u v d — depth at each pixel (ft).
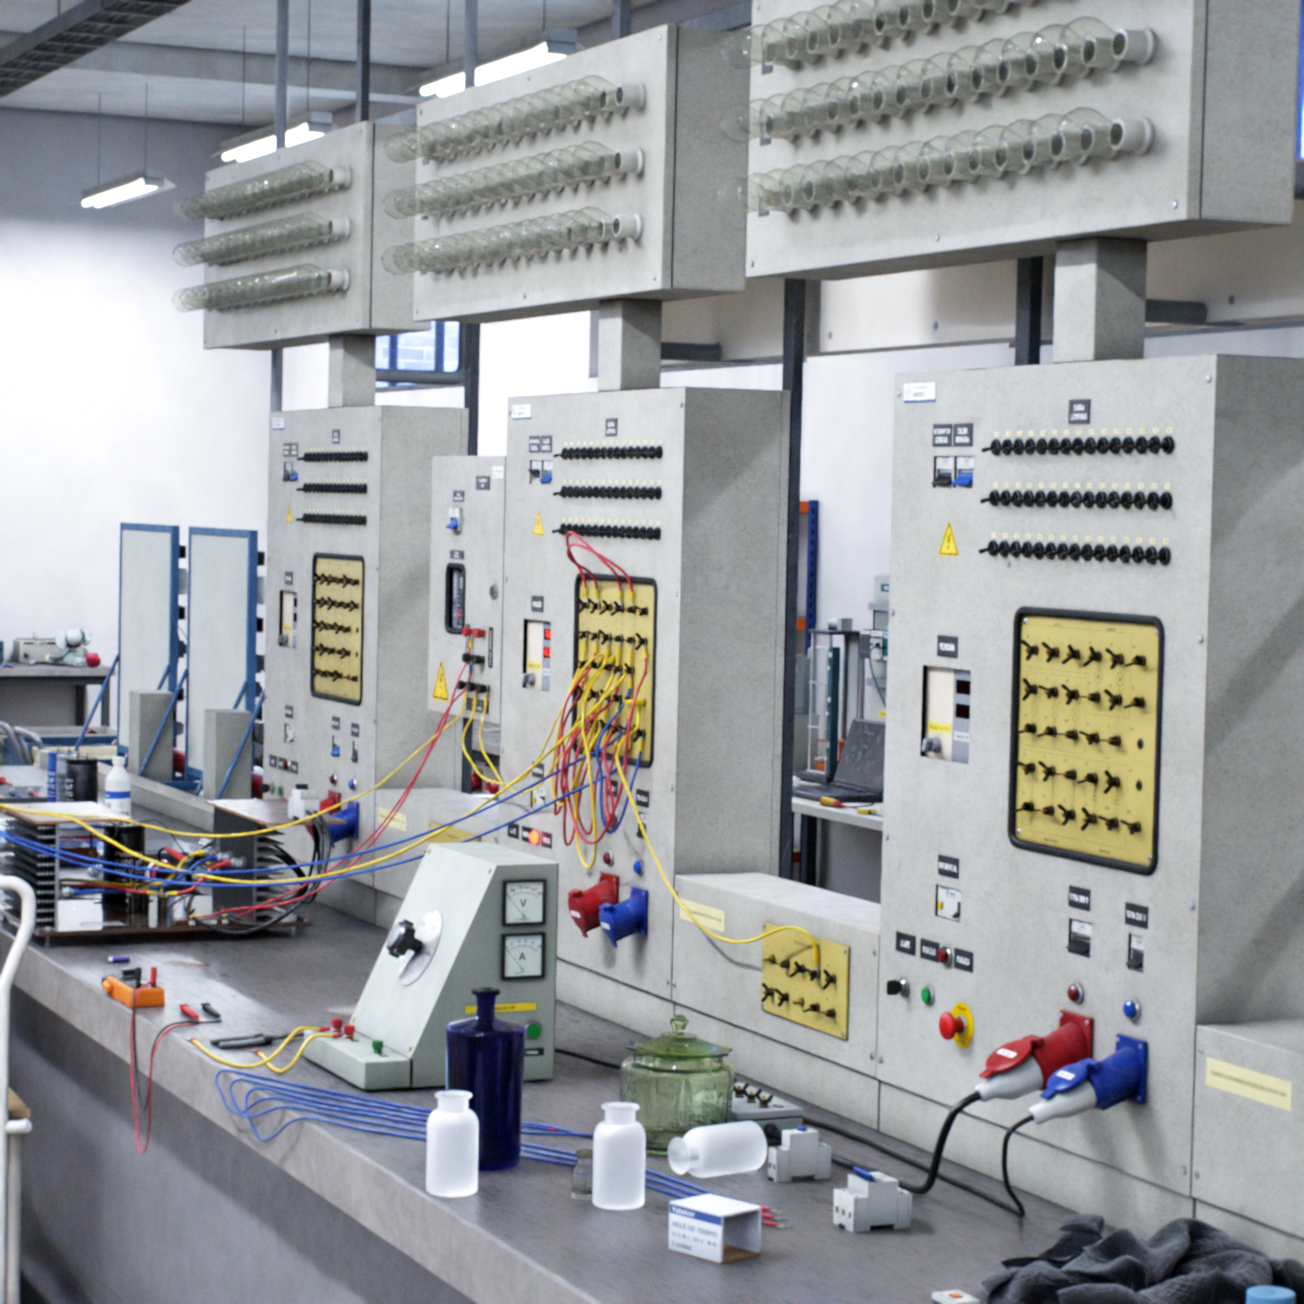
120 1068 18.617
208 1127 16.871
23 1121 18.573
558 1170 13.590
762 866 16.912
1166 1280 11.240
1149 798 12.484
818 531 35.644
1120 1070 12.463
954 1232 12.594
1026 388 13.339
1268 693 12.230
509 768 18.901
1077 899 12.949
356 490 21.345
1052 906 13.140
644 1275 11.775
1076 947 12.944
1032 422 13.293
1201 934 12.156
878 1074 14.560
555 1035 17.027
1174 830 12.299
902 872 14.348
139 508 53.706
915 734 14.236
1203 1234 11.615
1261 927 12.277
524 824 18.674
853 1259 12.102
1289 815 12.306
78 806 20.979
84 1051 19.441
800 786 31.844
